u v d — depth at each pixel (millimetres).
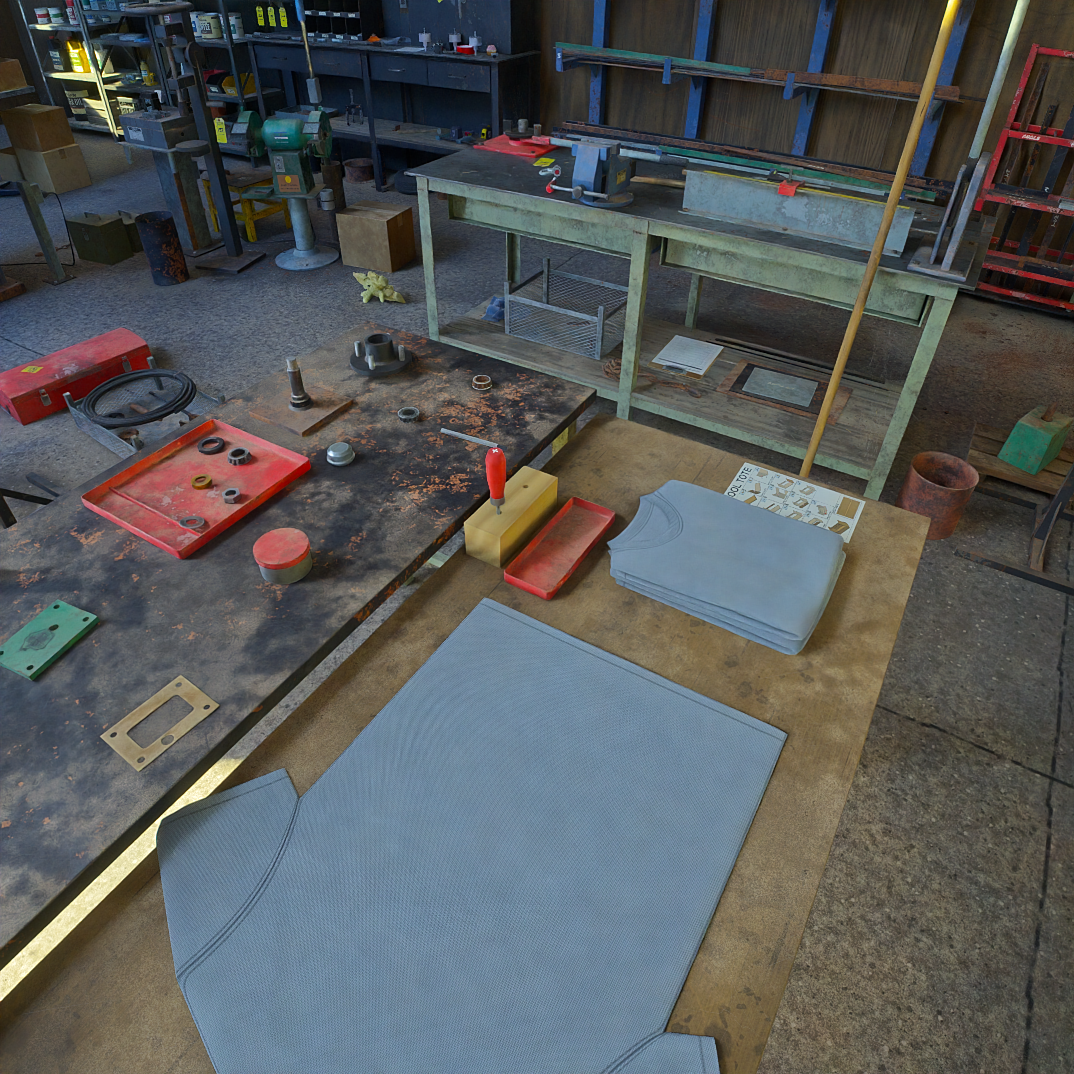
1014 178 3789
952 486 2585
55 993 749
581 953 788
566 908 825
